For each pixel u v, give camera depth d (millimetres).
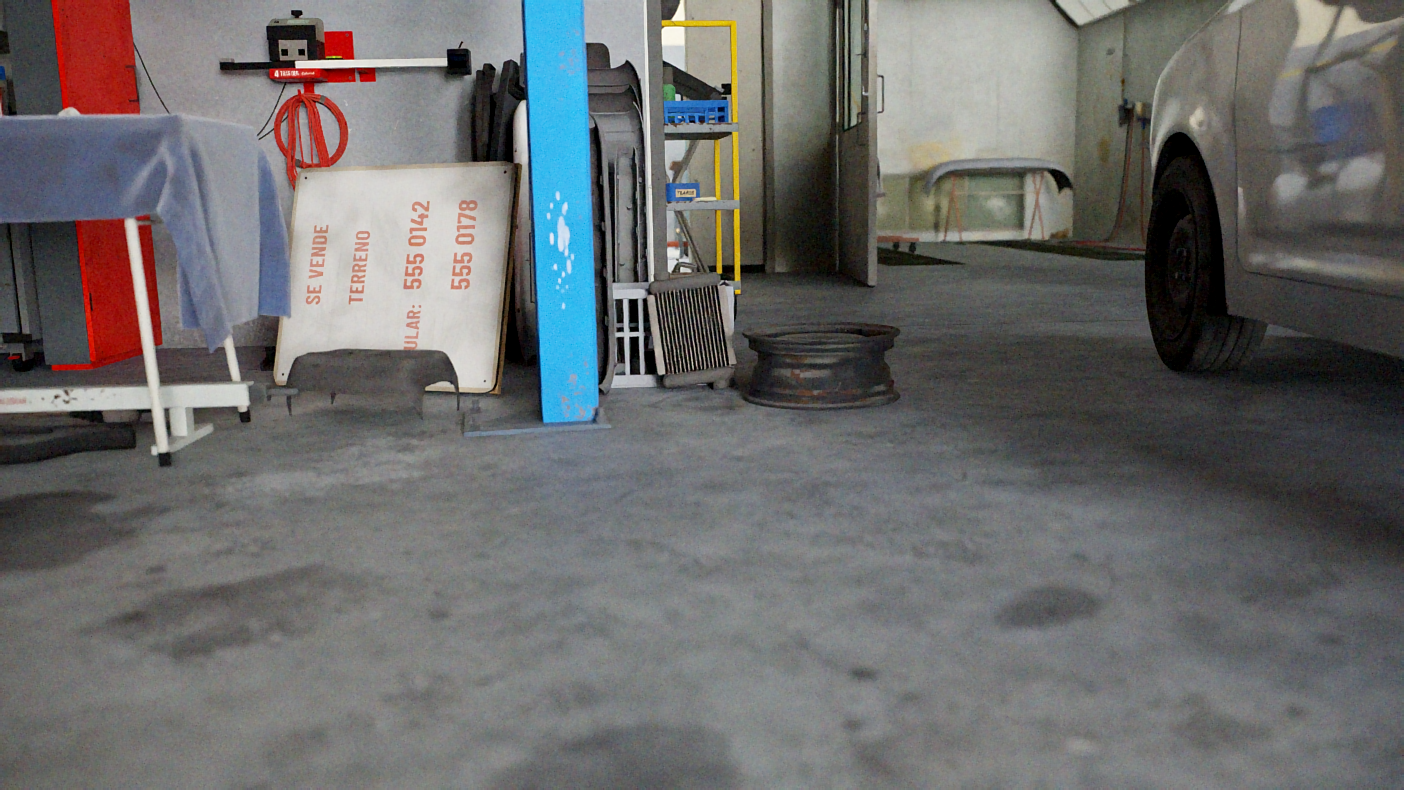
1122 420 2715
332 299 3445
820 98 8219
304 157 4449
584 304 2741
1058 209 13541
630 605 1540
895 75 13204
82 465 2465
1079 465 2276
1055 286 6635
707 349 3286
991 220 13503
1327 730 1145
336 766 1113
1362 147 2247
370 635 1452
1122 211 11945
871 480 2191
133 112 4302
